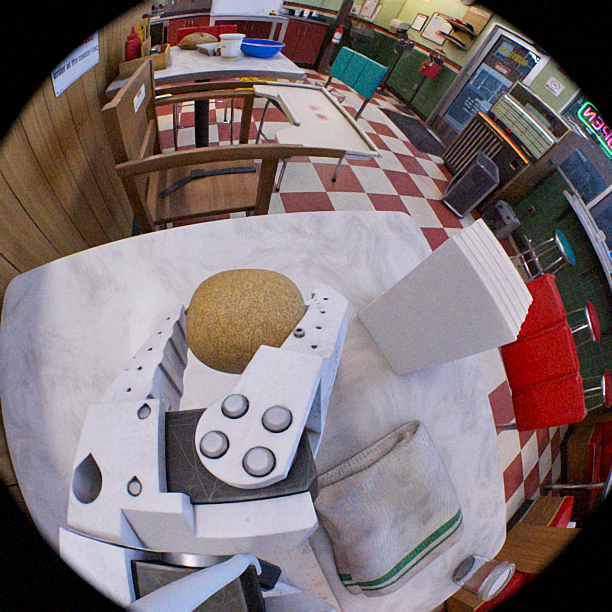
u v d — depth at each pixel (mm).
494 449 279
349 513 185
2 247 159
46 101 153
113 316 217
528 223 1858
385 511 197
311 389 53
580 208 1198
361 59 796
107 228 636
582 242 1290
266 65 578
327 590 150
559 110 919
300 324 87
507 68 1169
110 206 654
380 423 254
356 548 168
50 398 159
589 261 1255
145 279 241
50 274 201
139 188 394
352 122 527
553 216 1541
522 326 463
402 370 267
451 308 176
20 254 211
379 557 166
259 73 556
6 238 167
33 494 96
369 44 2518
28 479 102
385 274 330
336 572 172
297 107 508
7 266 176
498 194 1686
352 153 463
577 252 1373
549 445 1268
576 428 1294
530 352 442
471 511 233
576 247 1372
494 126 1413
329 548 186
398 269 341
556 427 1365
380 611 146
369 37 2175
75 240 423
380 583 152
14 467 95
